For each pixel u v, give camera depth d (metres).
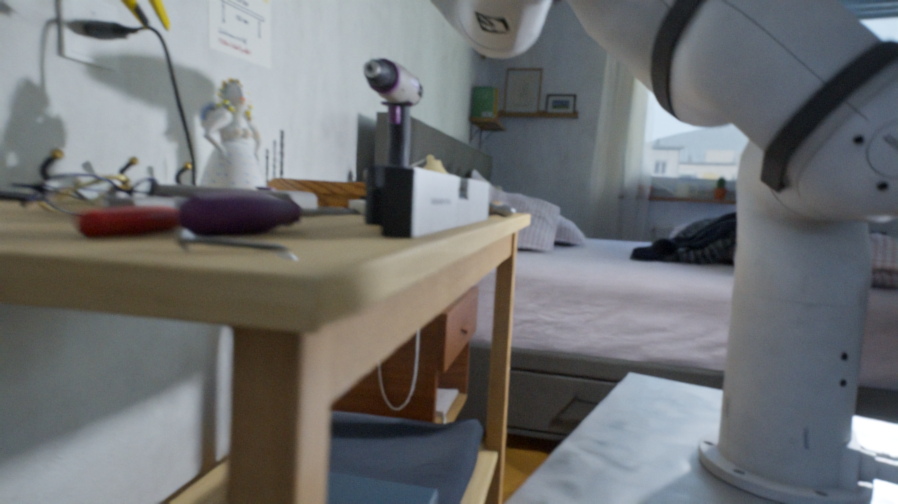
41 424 0.772
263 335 0.257
